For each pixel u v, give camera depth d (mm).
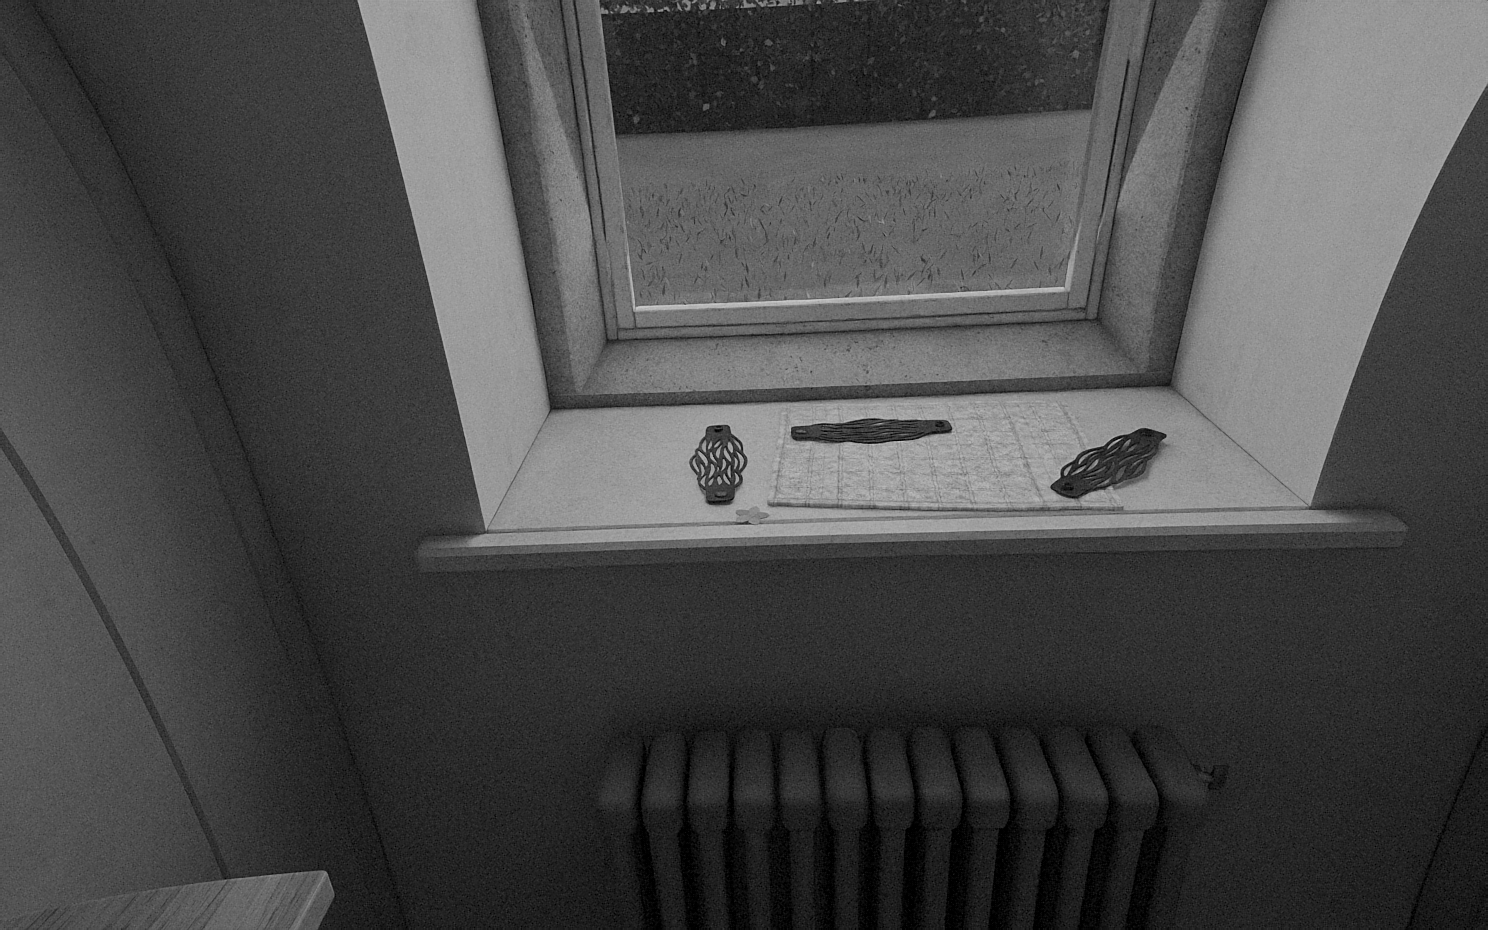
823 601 899
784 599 898
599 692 961
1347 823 1030
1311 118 834
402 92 712
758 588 892
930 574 881
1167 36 972
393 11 706
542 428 1071
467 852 1083
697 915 1137
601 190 1083
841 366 1123
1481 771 966
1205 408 1018
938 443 978
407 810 1048
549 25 966
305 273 741
